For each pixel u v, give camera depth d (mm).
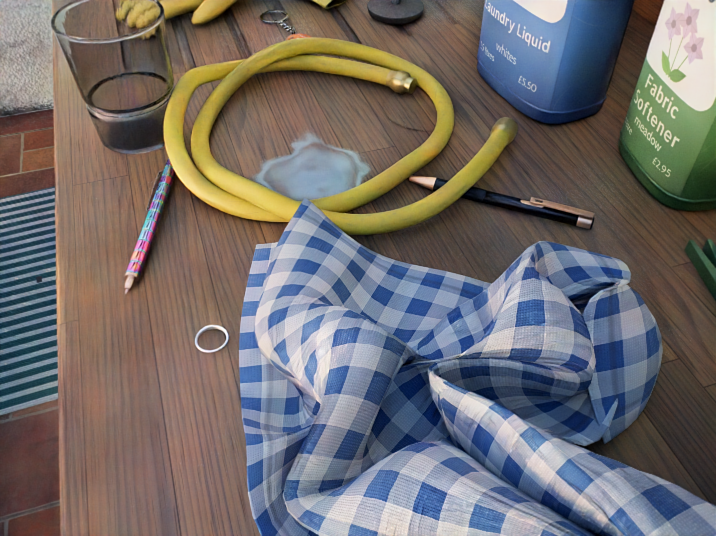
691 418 363
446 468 268
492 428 288
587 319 331
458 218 478
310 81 612
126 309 417
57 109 579
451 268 443
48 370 1482
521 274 319
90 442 352
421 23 695
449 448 288
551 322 310
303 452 291
